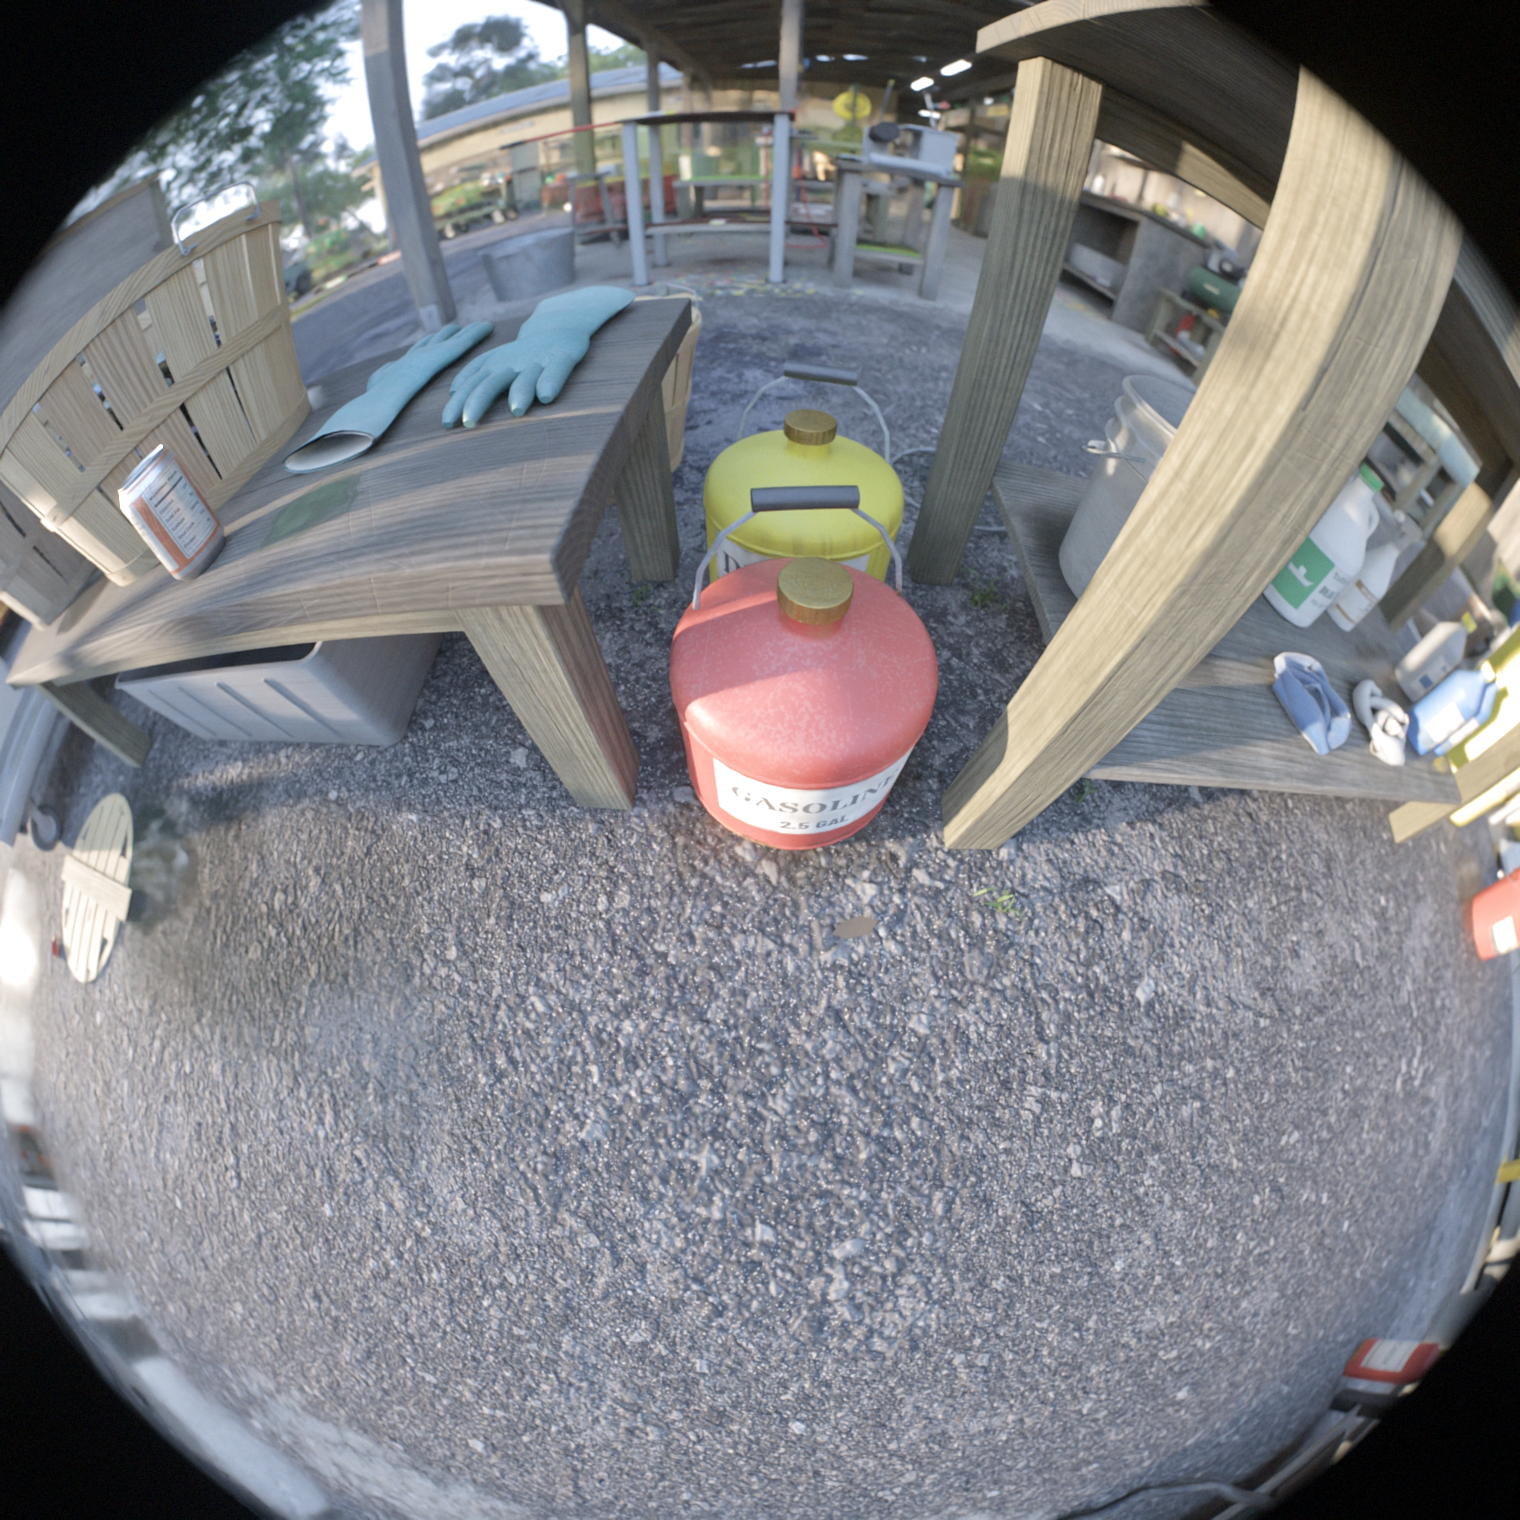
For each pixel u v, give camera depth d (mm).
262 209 143
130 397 151
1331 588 469
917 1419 305
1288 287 86
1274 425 135
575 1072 511
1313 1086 452
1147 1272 372
